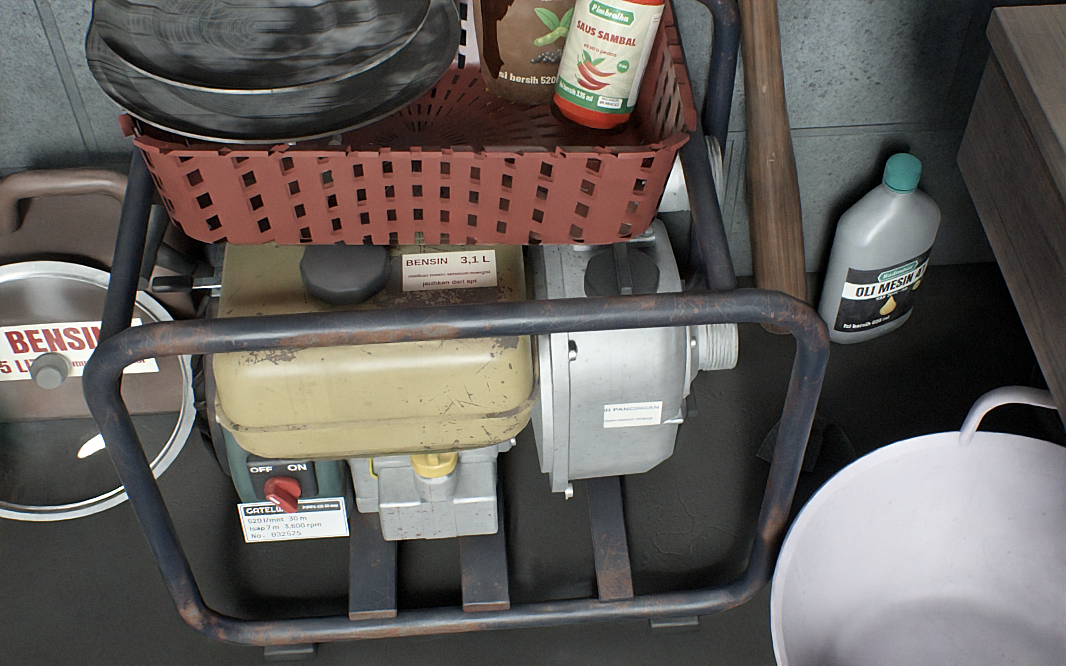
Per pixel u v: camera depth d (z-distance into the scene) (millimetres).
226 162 831
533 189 861
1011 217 716
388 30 874
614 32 939
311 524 1093
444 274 908
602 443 1086
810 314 848
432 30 917
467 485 1098
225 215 866
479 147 987
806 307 848
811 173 1308
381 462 1105
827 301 1324
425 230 885
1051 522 1097
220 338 814
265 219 910
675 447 1271
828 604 1096
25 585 1170
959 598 1156
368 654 1130
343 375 868
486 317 824
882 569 1130
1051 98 666
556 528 1212
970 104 1256
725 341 1112
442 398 890
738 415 1296
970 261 1427
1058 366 668
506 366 876
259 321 818
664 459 1139
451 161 839
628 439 1086
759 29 1097
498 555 1139
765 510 1024
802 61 1200
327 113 853
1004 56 703
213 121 842
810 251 1394
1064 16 710
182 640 1137
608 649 1134
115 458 897
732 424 1289
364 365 866
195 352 820
